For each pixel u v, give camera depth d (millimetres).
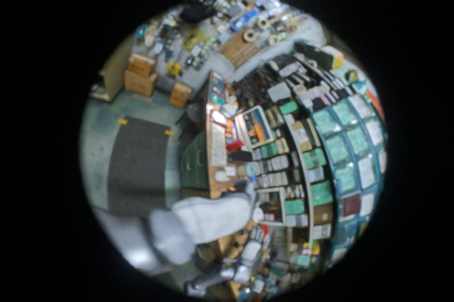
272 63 567
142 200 493
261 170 628
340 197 231
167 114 972
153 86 711
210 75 759
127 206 353
